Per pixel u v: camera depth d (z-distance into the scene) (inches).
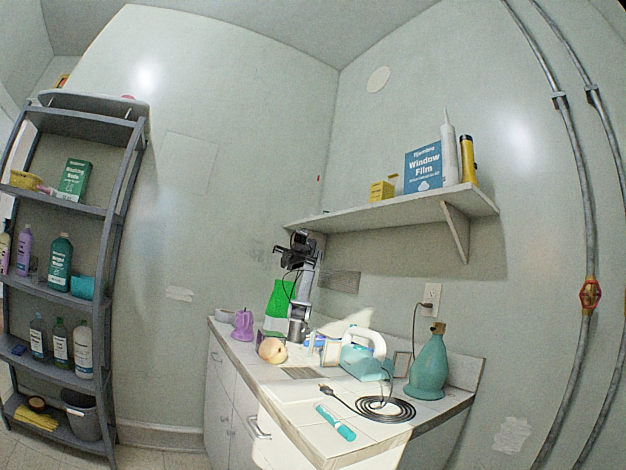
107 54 35.84
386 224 40.32
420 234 35.82
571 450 7.93
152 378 42.24
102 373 34.04
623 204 9.75
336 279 50.12
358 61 60.30
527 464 11.90
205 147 49.85
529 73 19.56
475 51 27.63
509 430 16.32
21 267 24.66
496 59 24.24
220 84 51.06
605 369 8.83
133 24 37.77
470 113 29.54
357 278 45.11
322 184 63.67
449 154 24.57
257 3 44.16
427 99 37.45
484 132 27.44
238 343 34.73
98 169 38.39
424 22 38.19
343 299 48.34
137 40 39.35
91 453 26.01
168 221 46.14
